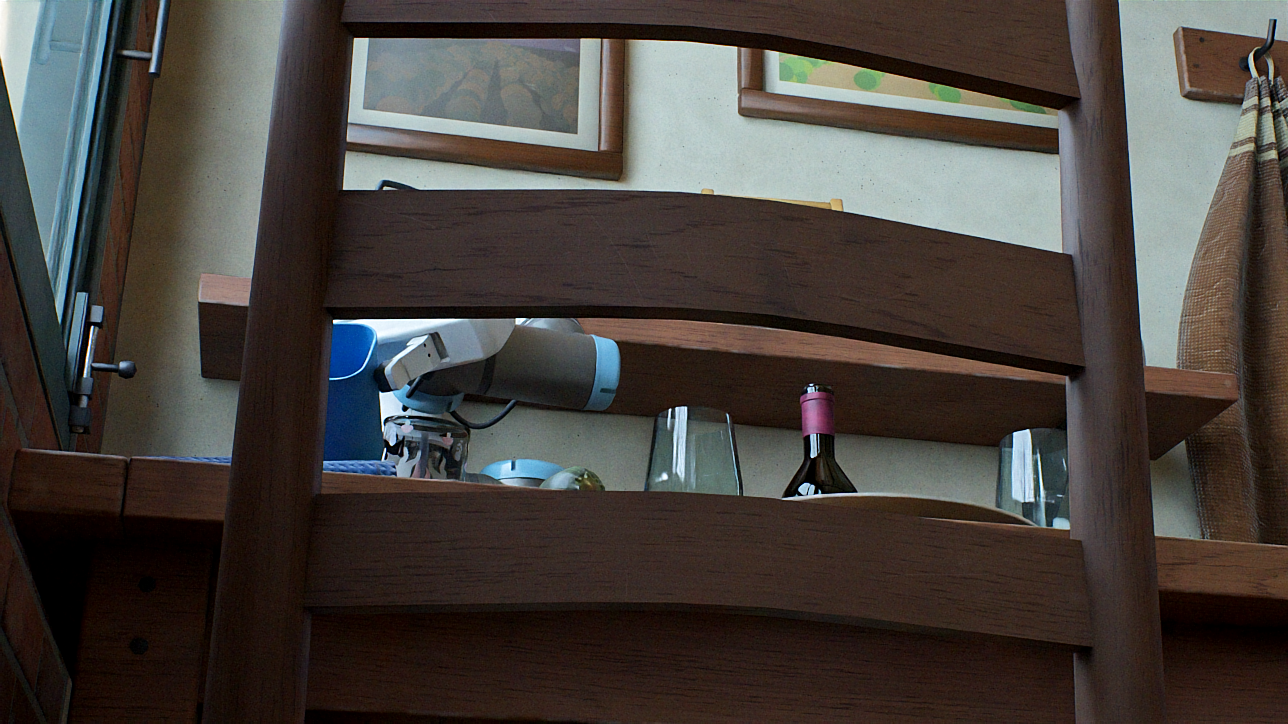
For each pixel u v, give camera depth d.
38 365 1.380
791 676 1.082
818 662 1.089
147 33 1.939
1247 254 2.199
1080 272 0.761
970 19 0.782
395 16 0.735
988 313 0.743
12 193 1.178
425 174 2.050
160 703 0.973
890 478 2.029
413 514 0.679
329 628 1.031
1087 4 0.796
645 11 0.743
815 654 1.091
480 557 0.674
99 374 1.783
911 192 2.189
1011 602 0.709
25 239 1.247
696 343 1.814
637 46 2.183
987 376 1.876
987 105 2.253
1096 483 0.732
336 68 0.726
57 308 1.580
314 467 0.680
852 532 0.700
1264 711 1.143
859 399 1.935
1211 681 1.143
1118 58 0.793
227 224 1.970
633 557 0.678
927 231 0.749
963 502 1.120
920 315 0.732
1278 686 1.152
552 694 1.045
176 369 1.893
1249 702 1.143
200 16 2.066
